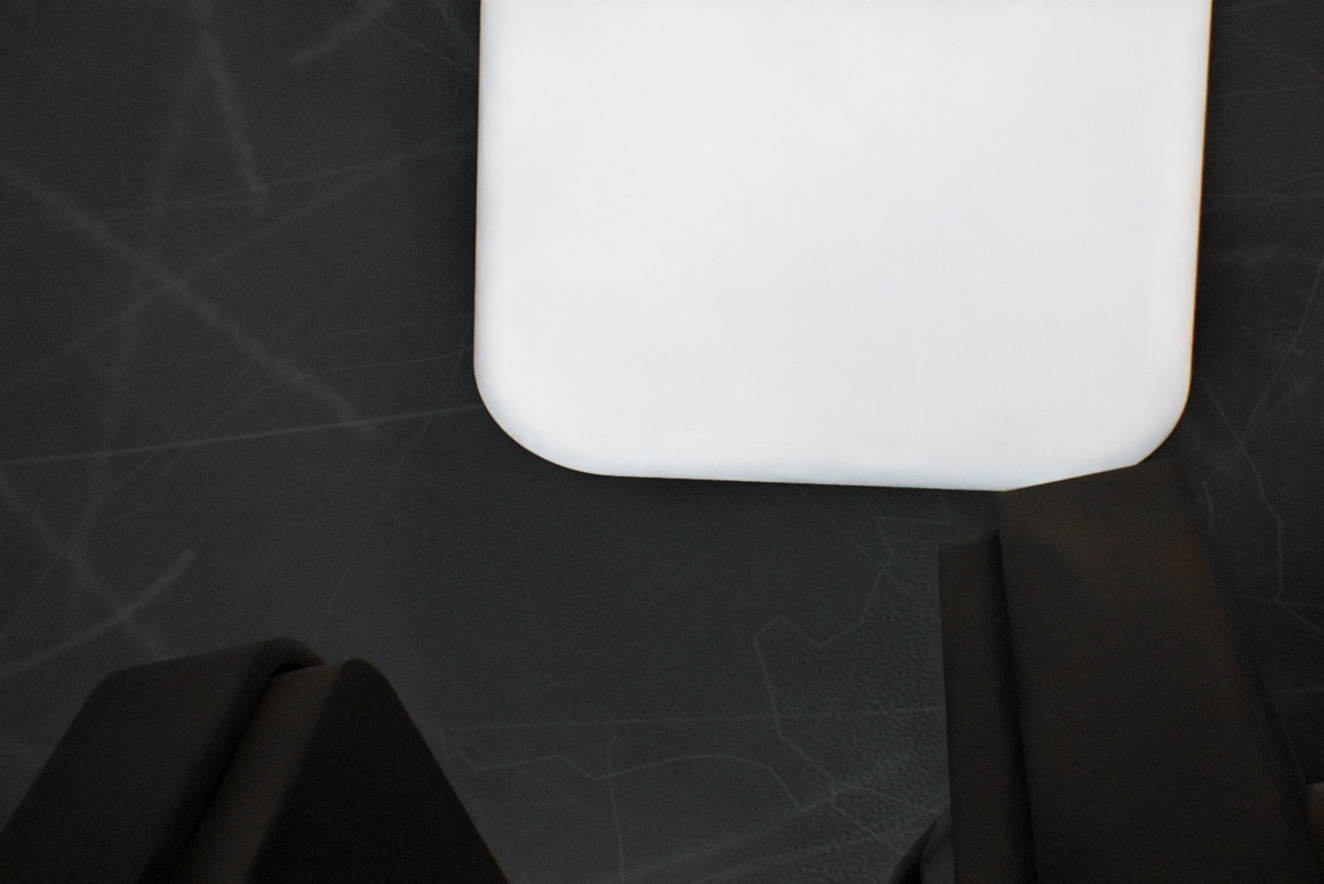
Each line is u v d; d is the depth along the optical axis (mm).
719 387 212
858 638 228
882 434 211
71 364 237
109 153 234
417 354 231
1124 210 205
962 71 206
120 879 63
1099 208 205
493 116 213
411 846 75
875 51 207
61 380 238
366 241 231
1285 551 220
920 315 209
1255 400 219
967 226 207
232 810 67
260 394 235
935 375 209
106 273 236
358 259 231
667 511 229
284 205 232
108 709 73
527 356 215
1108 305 206
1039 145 205
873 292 209
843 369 210
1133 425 207
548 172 213
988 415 209
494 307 215
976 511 224
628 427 214
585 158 212
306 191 231
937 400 209
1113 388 207
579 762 234
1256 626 221
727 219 211
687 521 229
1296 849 52
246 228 233
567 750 234
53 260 236
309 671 75
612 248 213
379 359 232
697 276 212
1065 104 205
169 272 235
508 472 231
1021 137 206
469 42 227
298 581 236
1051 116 205
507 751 235
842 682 228
